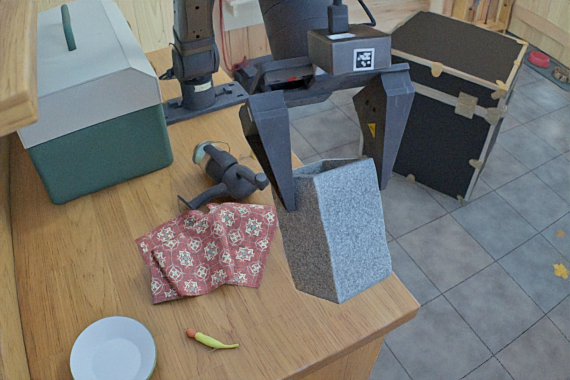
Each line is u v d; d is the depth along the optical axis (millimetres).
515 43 1778
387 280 572
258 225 624
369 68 267
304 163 2102
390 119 340
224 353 498
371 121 365
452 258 1702
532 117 2429
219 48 2333
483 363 1378
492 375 1343
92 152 636
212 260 571
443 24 1872
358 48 258
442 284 1615
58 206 664
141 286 562
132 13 1808
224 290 561
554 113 2475
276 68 309
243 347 504
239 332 518
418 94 1706
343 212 357
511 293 1575
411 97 334
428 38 1751
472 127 1649
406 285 1616
